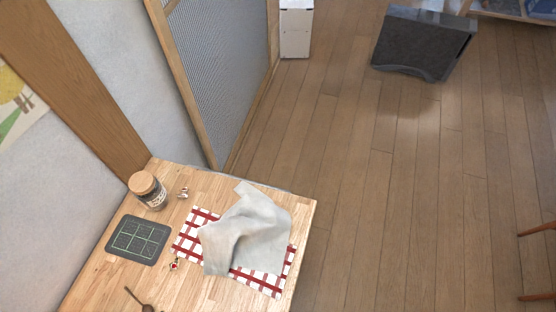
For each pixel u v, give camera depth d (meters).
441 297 1.658
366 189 1.992
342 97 2.403
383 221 1.880
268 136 2.210
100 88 0.827
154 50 1.030
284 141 2.188
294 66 2.584
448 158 2.113
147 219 1.019
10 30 0.579
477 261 1.756
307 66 2.584
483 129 2.241
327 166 2.081
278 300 0.891
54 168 0.762
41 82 0.662
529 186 2.001
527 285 1.689
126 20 0.874
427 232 1.844
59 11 0.675
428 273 1.722
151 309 0.876
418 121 2.279
